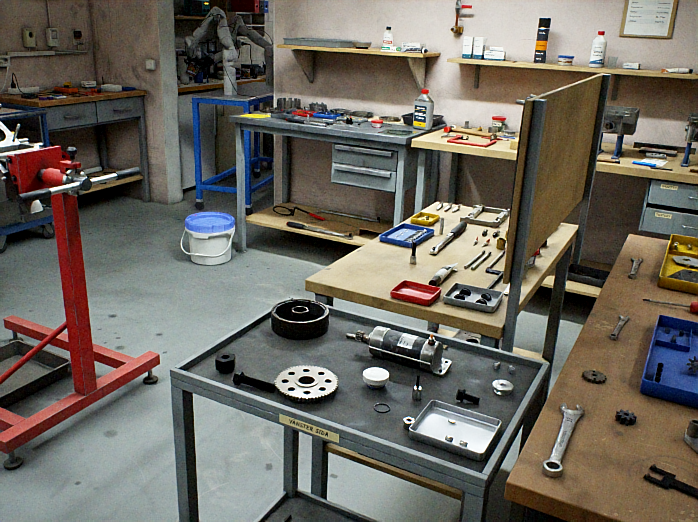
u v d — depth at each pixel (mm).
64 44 5132
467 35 3931
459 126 4080
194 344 3231
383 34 4176
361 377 1305
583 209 2128
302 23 4421
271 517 1726
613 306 1576
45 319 3427
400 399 1236
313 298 3800
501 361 1387
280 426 2621
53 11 4993
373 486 2308
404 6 4061
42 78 5023
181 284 3923
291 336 1441
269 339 1442
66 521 2100
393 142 3670
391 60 4200
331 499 2239
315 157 4674
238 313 3578
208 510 2169
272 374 1304
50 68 5066
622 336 1426
